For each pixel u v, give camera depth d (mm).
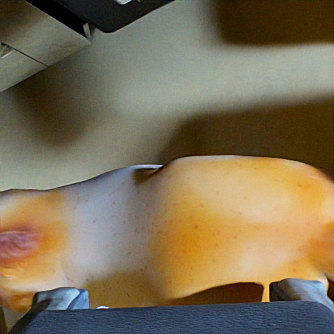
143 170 228
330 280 202
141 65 370
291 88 332
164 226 204
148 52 369
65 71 390
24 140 394
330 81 325
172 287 201
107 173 237
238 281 197
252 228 198
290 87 333
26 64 344
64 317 70
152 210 208
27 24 313
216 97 348
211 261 198
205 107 350
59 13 322
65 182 377
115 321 68
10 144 398
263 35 343
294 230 198
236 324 65
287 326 64
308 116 326
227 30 352
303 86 330
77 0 310
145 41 371
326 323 64
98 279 222
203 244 199
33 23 314
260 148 334
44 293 180
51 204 232
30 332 65
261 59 341
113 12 326
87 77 383
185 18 364
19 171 391
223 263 197
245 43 347
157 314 69
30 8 303
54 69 394
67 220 226
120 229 214
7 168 395
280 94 334
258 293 198
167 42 366
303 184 204
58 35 328
